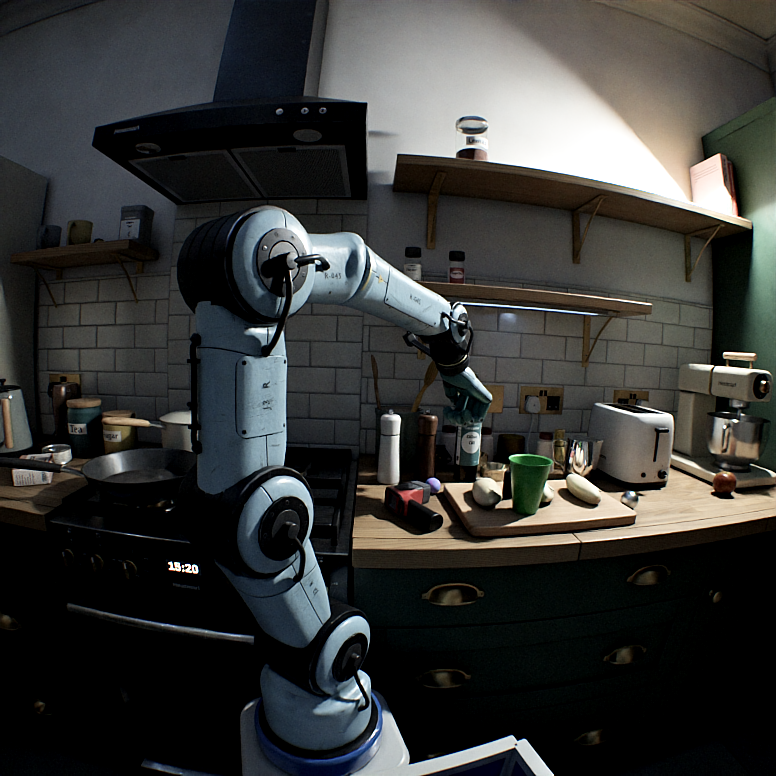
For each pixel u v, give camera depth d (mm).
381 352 1247
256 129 724
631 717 828
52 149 1102
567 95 1176
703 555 762
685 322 1281
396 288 564
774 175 905
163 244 1180
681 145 1211
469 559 685
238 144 786
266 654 484
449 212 1213
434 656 762
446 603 710
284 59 903
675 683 812
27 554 689
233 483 367
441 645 749
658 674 801
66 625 713
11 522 639
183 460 917
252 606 426
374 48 1130
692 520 749
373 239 1213
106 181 1138
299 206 1182
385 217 1207
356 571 720
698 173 1174
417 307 618
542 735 814
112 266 1177
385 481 1000
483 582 735
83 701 741
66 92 1073
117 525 685
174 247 1175
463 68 1152
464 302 1066
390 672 763
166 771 713
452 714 776
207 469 372
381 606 731
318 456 1210
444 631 745
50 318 1173
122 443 1025
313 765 444
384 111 1163
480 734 801
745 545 769
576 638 777
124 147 721
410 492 838
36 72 1044
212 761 735
